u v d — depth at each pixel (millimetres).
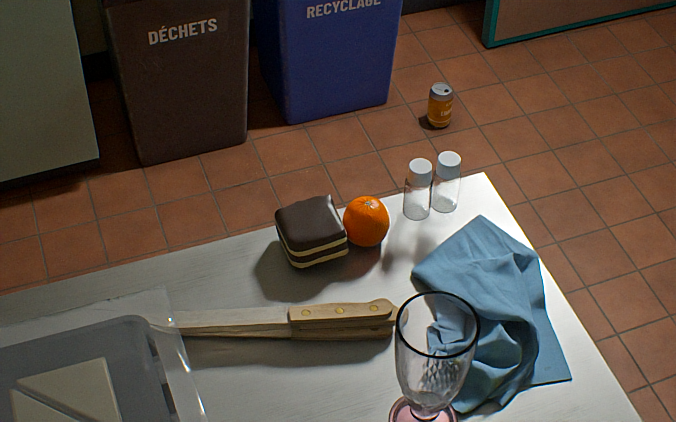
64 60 2289
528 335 1163
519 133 2776
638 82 2948
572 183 2644
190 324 1155
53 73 2302
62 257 2436
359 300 1222
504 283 1213
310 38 2566
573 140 2762
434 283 1219
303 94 2706
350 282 1242
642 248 2488
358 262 1264
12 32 2183
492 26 2972
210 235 2495
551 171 2674
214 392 1127
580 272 2432
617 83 2941
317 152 2708
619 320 2330
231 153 2700
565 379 1145
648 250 2484
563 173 2670
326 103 2763
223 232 2503
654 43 3087
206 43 2422
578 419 1108
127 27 2300
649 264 2452
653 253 2477
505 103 2864
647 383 2206
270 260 1264
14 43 2205
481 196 1348
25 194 2582
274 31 2578
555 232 2522
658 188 2638
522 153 2721
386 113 2823
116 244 2469
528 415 1111
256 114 2811
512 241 1291
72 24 2229
